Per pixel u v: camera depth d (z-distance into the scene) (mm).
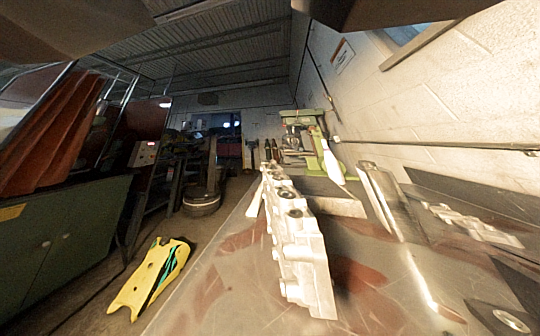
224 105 5855
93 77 1045
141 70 4474
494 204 392
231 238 303
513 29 317
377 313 170
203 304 182
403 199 313
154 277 836
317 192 454
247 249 272
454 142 456
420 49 518
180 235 1329
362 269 227
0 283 671
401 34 670
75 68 4356
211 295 192
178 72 4634
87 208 994
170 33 2983
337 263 239
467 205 437
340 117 1338
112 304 748
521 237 295
